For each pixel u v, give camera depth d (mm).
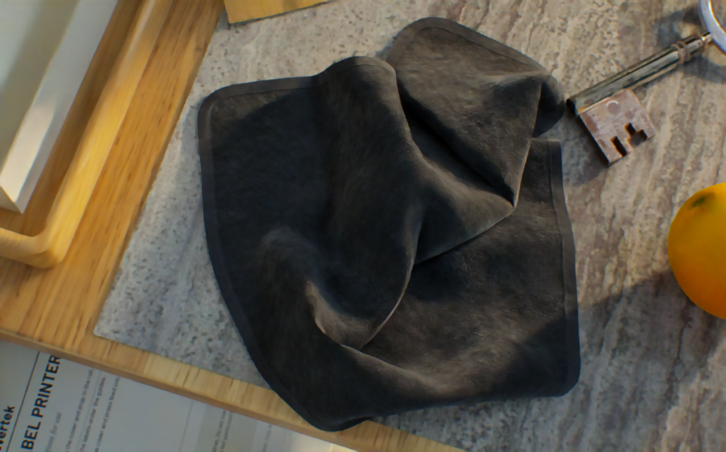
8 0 609
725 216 512
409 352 547
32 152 556
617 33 619
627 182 587
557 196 578
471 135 567
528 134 570
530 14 622
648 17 623
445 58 605
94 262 566
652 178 588
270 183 579
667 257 572
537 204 576
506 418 541
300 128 592
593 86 595
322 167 584
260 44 612
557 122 599
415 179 536
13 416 794
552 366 534
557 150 579
